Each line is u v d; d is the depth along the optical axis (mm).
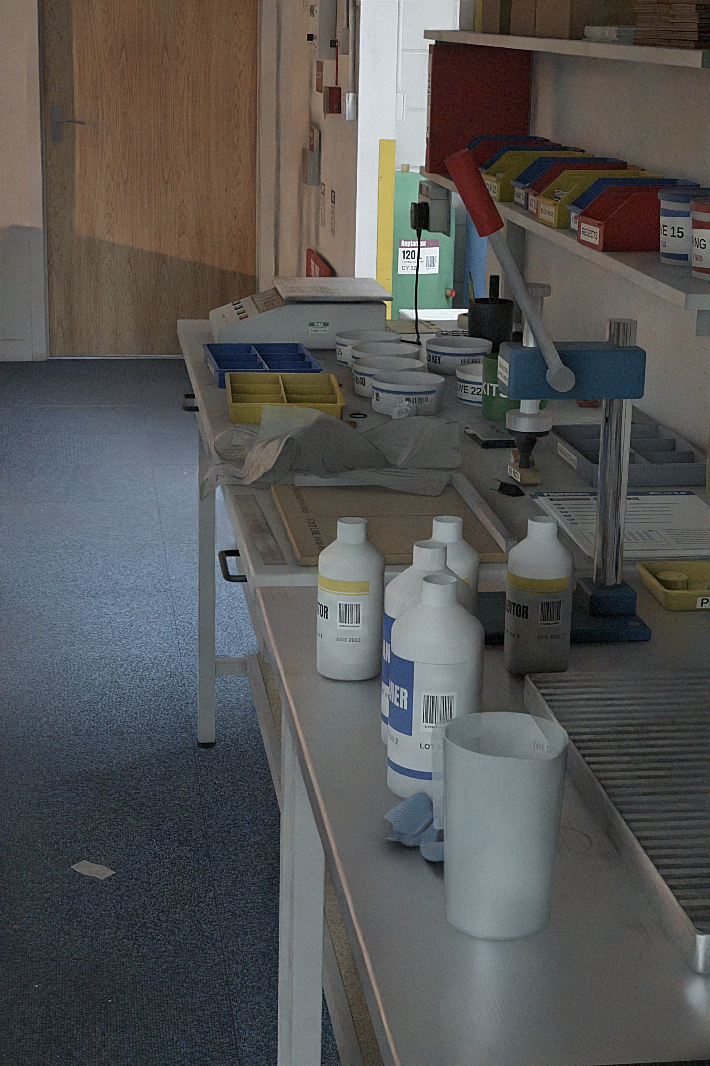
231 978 3081
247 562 2184
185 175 8302
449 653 1483
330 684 1783
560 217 2730
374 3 6116
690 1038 1181
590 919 1332
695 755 1552
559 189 2807
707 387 2741
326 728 1674
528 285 1878
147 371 8161
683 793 1484
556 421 2916
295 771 2088
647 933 1314
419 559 1594
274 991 3044
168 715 4213
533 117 3781
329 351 3516
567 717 1629
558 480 2582
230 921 3272
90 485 6209
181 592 5098
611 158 3059
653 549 2229
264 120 8195
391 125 6225
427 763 1506
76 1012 2968
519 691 1776
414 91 7571
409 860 1418
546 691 1691
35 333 8302
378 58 6163
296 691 1763
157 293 8420
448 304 7487
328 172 6993
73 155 8216
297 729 1676
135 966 3113
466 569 1779
